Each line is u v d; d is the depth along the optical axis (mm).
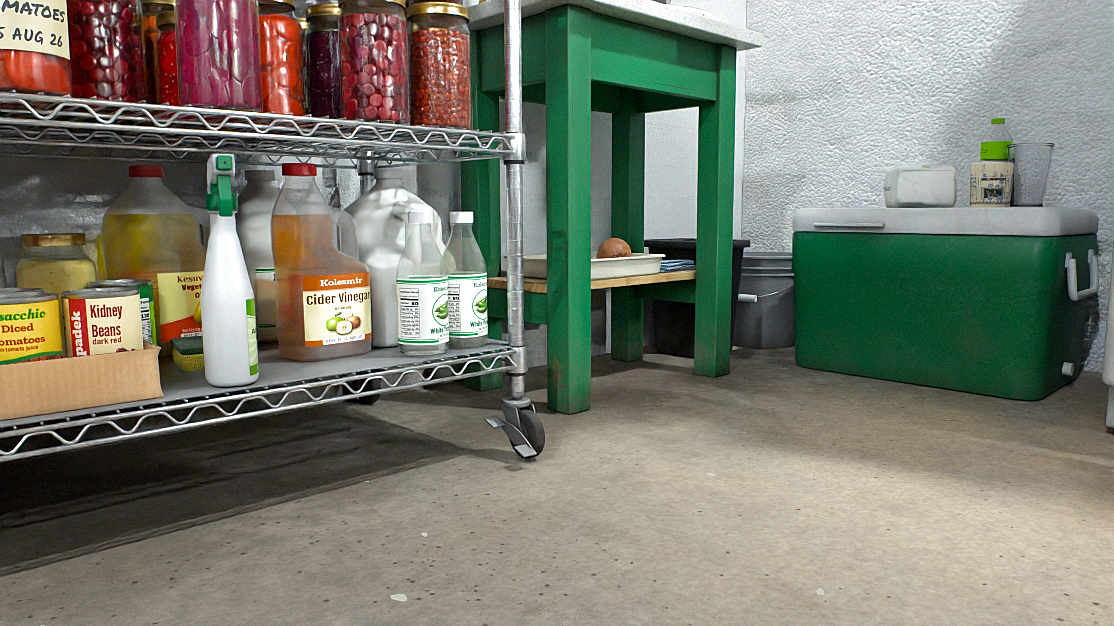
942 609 711
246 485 1049
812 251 1775
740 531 894
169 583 766
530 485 1051
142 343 842
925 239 1589
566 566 807
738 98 2366
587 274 1417
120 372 800
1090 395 1546
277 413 1425
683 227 2232
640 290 1907
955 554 827
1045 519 918
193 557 826
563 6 1331
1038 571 784
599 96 1807
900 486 1037
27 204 1125
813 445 1226
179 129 795
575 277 1396
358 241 1158
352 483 1059
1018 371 1493
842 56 2146
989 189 1561
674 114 2157
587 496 1009
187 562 814
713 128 1675
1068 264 1480
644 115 1879
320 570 797
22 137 1066
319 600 735
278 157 1386
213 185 881
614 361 1935
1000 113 1870
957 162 1955
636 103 1855
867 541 863
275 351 1114
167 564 808
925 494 1007
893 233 1659
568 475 1091
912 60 2013
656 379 1723
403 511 958
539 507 971
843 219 1713
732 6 2304
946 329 1582
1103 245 1741
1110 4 1685
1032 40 1804
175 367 997
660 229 2159
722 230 1702
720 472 1100
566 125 1352
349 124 930
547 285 1425
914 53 2008
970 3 1896
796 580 772
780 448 1211
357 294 1064
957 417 1387
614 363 1909
